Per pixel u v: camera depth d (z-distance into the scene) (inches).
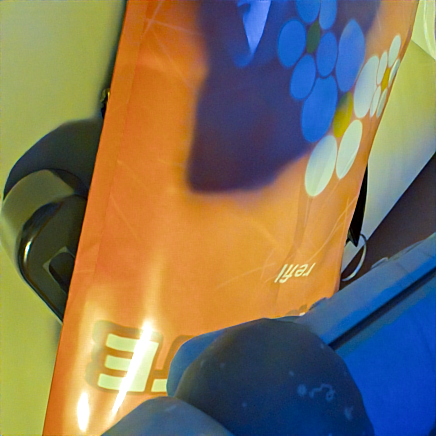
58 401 5.10
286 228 5.76
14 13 4.75
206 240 5.16
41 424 7.85
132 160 4.68
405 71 10.35
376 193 12.09
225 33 4.46
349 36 5.39
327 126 5.60
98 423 5.31
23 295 6.47
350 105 5.82
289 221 5.74
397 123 11.16
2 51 4.84
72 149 5.98
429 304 1.99
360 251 13.54
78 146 6.02
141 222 4.80
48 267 5.90
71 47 5.35
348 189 6.66
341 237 7.06
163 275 5.00
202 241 5.13
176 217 4.87
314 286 7.03
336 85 5.44
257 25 4.55
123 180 4.72
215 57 4.50
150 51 4.48
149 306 5.06
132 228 4.81
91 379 5.17
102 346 5.09
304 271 6.46
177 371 3.04
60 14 5.09
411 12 6.34
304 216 5.92
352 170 6.51
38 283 5.58
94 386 5.19
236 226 5.32
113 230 4.82
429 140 12.66
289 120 5.19
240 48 4.55
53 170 5.60
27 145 5.53
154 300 5.06
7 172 5.51
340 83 5.48
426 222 13.41
